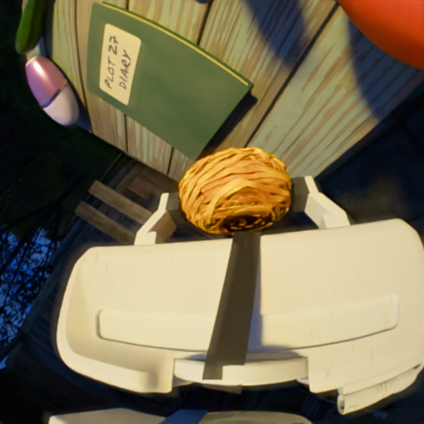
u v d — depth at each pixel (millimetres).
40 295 1092
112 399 967
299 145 226
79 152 2080
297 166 252
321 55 137
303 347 67
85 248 1313
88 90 275
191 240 1567
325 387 54
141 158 401
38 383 828
